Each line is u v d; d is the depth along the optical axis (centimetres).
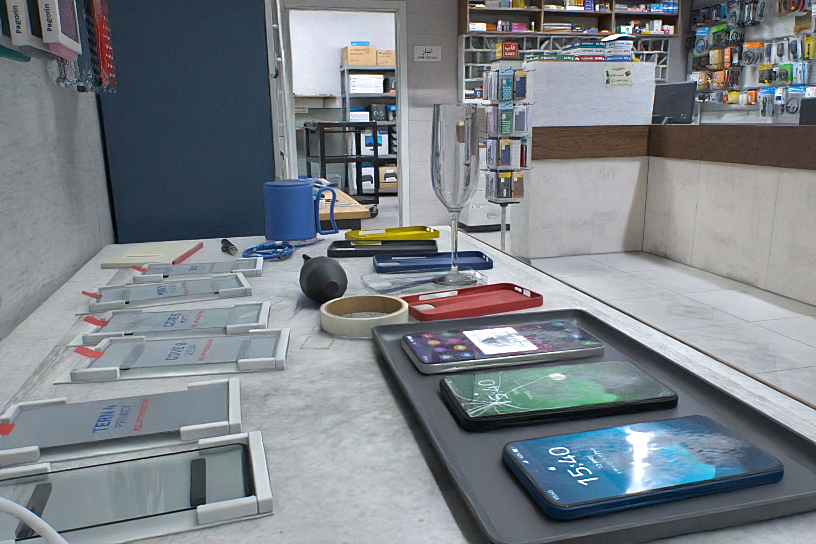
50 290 81.1
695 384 47.1
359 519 33.4
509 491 35.0
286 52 572.9
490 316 62.1
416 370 52.0
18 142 73.6
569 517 32.1
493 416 41.7
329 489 36.2
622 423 42.6
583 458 36.5
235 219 124.6
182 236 122.9
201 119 119.1
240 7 116.5
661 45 647.2
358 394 48.6
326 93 918.0
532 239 502.5
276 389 49.7
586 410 42.9
